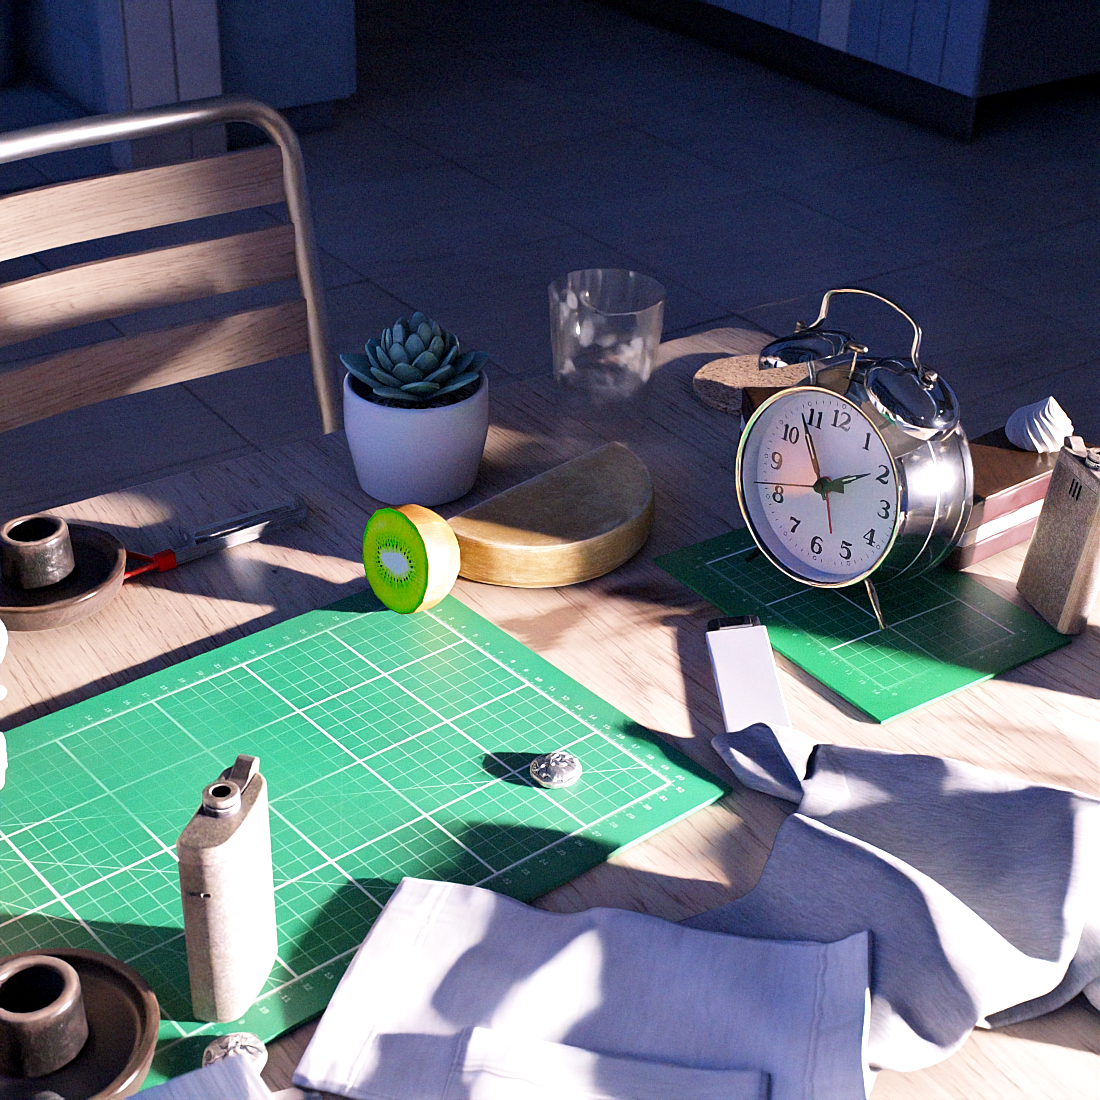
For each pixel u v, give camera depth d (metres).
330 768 0.853
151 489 1.081
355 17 4.754
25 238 1.467
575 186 3.711
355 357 1.069
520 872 0.794
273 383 2.909
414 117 4.063
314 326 1.625
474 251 3.401
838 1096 0.667
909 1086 0.700
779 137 4.004
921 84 4.052
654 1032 0.712
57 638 0.945
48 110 4.046
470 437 1.051
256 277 1.592
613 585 1.002
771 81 4.357
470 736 0.876
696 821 0.831
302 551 1.025
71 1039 0.679
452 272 3.313
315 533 1.042
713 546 1.034
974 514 1.001
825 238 3.498
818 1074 0.678
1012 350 3.081
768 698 0.903
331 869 0.792
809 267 3.372
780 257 3.410
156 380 1.568
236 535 1.022
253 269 1.587
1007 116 4.172
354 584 0.996
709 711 0.904
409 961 0.740
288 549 1.026
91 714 0.884
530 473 1.108
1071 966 0.741
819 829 0.777
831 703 0.912
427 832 0.815
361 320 3.126
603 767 0.858
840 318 3.177
